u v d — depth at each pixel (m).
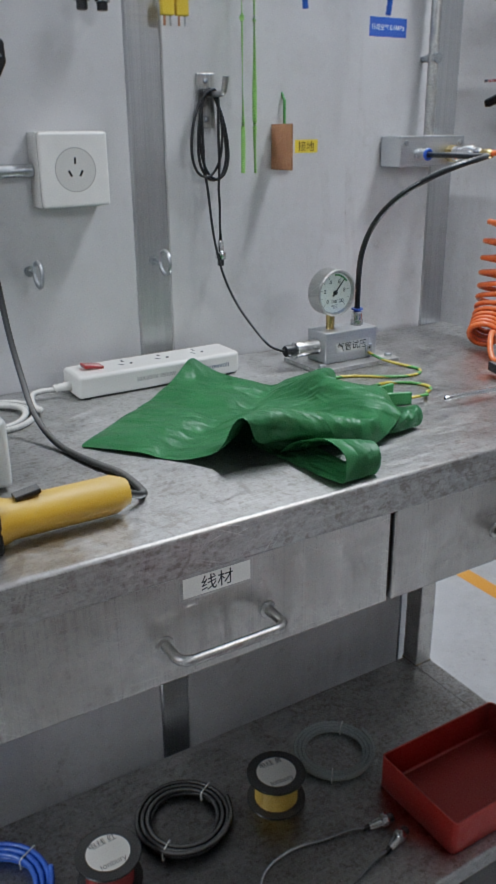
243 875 1.112
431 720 1.401
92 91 0.981
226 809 1.202
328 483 0.759
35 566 0.619
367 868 1.114
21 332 1.025
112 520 0.691
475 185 3.405
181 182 1.076
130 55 0.990
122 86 0.998
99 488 0.670
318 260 1.229
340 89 1.160
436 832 1.157
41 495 0.651
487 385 1.043
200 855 1.144
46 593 0.612
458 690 1.476
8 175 0.939
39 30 0.929
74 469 0.796
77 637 0.674
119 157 1.022
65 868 1.126
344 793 1.248
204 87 1.049
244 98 1.087
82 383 0.992
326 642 1.496
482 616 2.052
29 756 1.227
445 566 0.901
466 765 1.296
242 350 1.206
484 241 1.187
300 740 1.358
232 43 1.055
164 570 0.663
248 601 0.762
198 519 0.691
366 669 1.580
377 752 1.330
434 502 0.858
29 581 0.602
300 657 1.472
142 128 1.026
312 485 0.755
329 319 1.123
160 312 1.116
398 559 0.856
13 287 1.002
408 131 1.244
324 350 1.115
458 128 3.424
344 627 1.510
